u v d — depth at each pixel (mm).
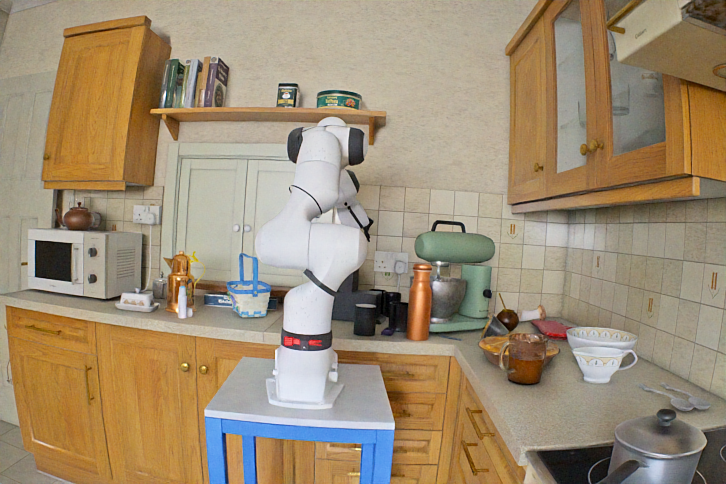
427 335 1619
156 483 1637
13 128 2031
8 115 2026
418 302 1598
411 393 1615
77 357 1619
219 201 2187
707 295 1062
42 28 2142
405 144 2163
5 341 2074
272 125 2162
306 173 1117
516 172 2018
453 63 2147
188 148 2152
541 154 1678
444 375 1612
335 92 1951
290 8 2140
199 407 1622
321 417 931
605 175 1141
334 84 2154
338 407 995
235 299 1763
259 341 1573
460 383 1604
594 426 850
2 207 2034
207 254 2196
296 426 915
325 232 1069
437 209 2165
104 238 1753
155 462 1634
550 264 2171
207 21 2143
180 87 1996
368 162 2167
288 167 2172
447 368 1611
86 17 2141
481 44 2143
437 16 2139
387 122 2159
